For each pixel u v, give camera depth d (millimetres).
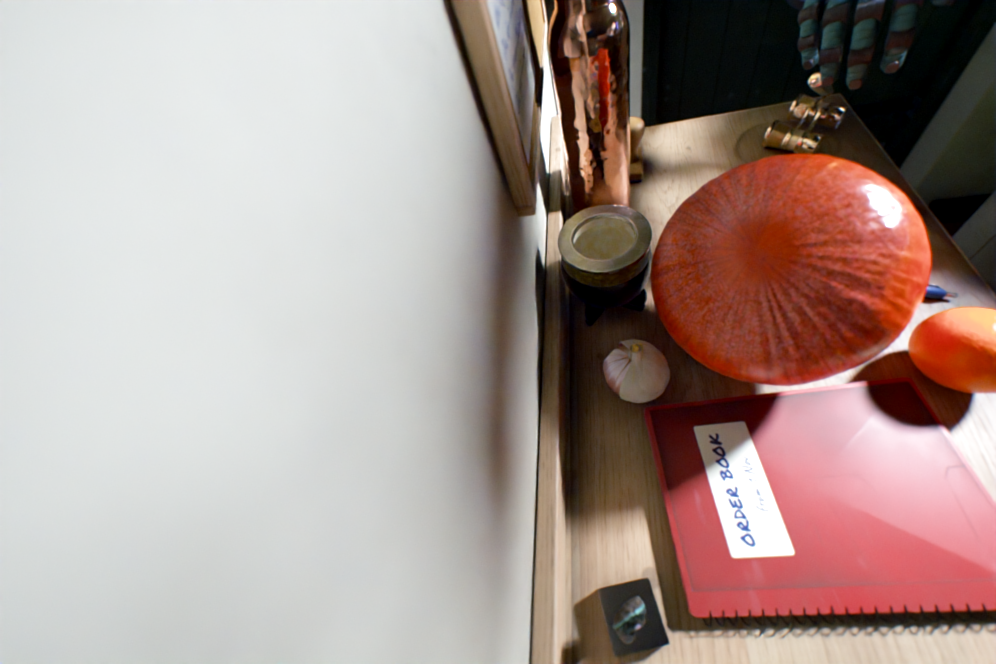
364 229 111
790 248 244
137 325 56
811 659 246
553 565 268
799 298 240
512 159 258
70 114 50
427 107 159
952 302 348
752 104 1253
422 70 157
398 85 137
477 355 195
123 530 53
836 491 282
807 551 267
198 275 65
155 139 60
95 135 53
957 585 241
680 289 291
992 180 1251
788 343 247
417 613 123
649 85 1189
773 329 249
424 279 145
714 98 1245
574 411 372
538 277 386
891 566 253
